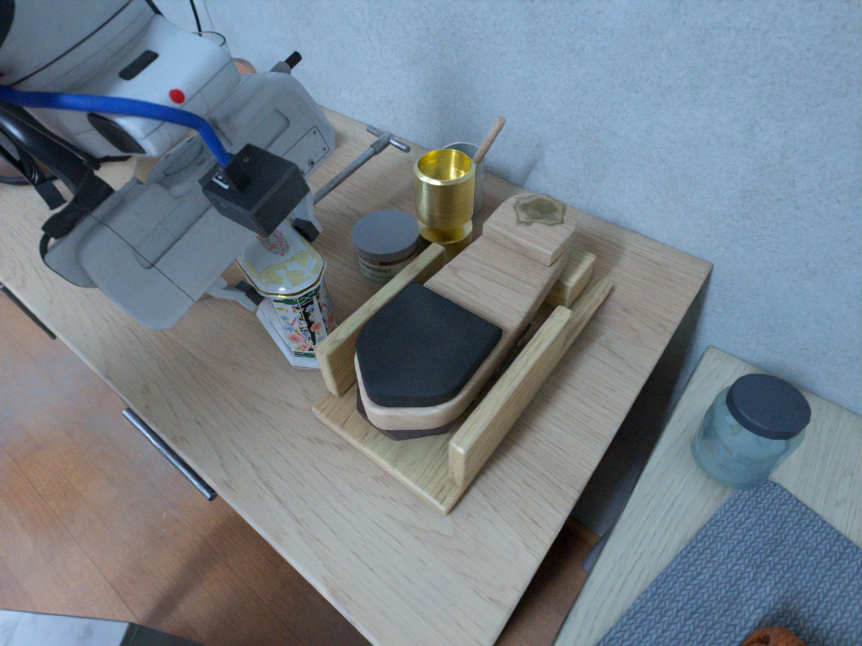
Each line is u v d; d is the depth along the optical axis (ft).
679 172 1.583
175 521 3.937
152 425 1.340
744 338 1.823
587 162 1.765
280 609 3.524
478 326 1.135
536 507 1.175
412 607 1.046
